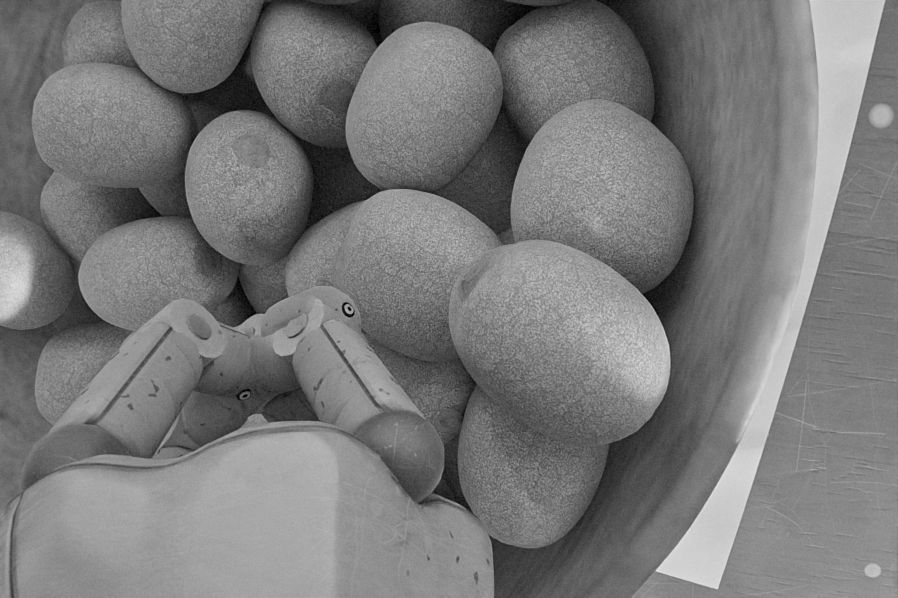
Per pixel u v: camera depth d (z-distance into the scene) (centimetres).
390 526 9.5
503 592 20.6
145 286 21.0
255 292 24.6
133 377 11.4
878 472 24.9
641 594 28.4
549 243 14.1
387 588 9.0
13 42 24.9
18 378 27.5
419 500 11.1
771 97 14.0
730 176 15.8
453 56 17.2
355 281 17.4
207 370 14.0
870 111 23.1
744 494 26.5
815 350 24.9
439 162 17.8
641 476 17.0
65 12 25.5
